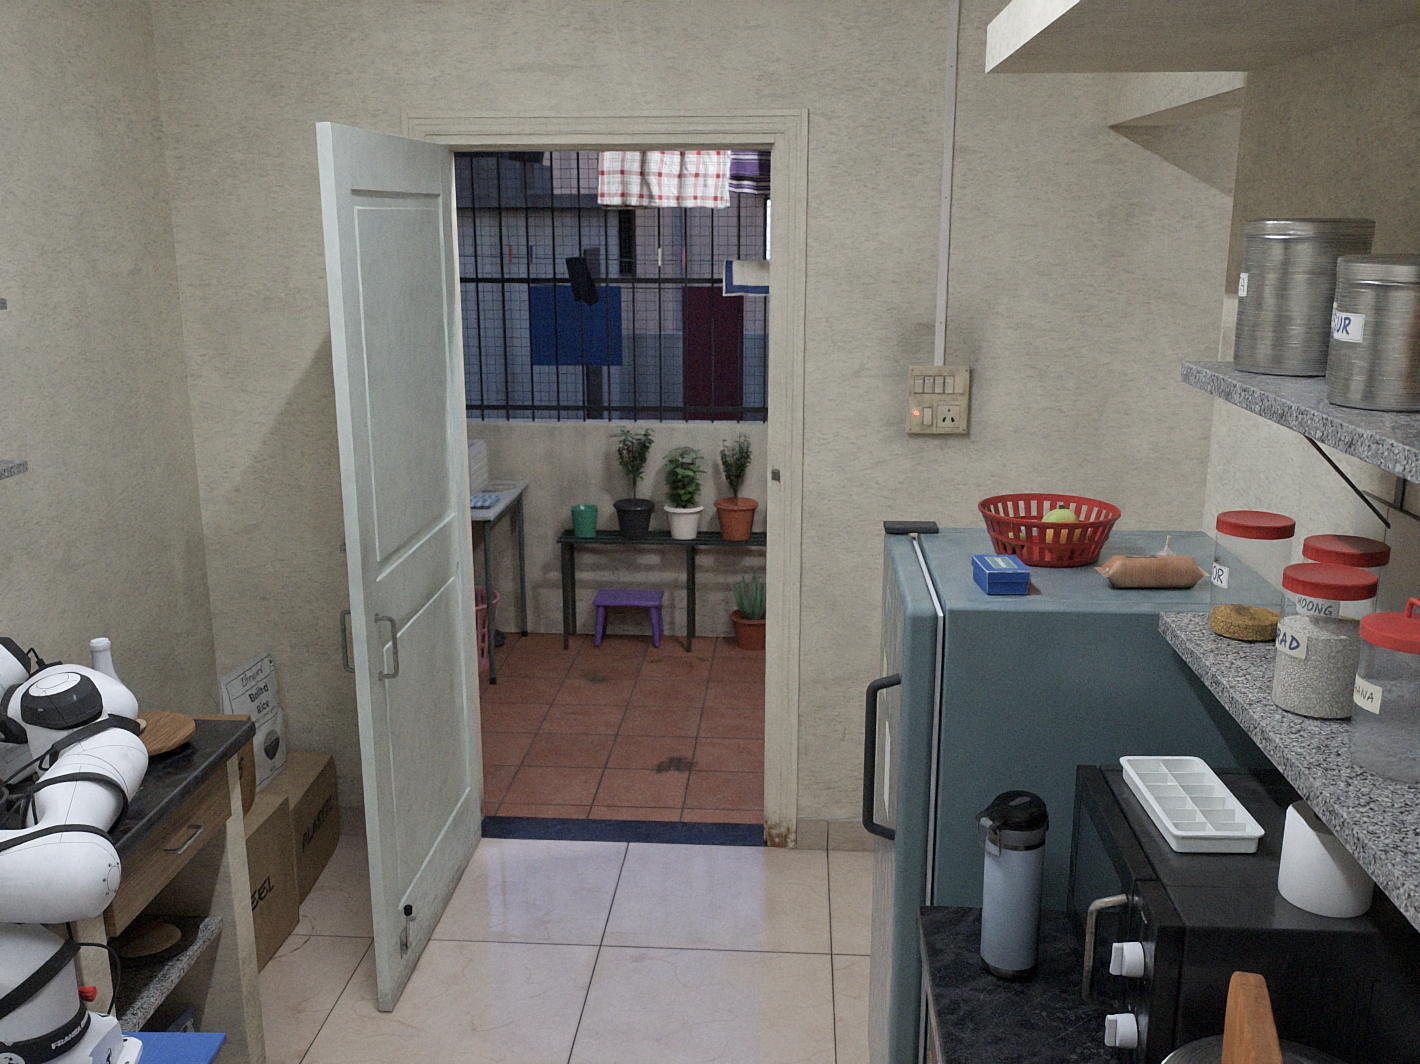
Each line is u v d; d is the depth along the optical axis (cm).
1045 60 213.8
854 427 366.1
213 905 277.0
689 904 366.2
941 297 354.5
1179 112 296.0
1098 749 201.2
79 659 321.0
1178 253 348.7
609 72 347.2
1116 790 181.1
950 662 199.4
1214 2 155.6
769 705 388.2
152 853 237.3
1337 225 156.1
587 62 347.0
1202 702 198.2
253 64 352.9
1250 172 231.6
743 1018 314.1
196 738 266.4
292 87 353.7
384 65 350.7
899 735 204.6
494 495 546.9
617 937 349.5
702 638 596.6
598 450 582.0
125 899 227.9
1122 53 204.6
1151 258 349.5
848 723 387.9
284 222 362.8
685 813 421.9
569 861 390.6
